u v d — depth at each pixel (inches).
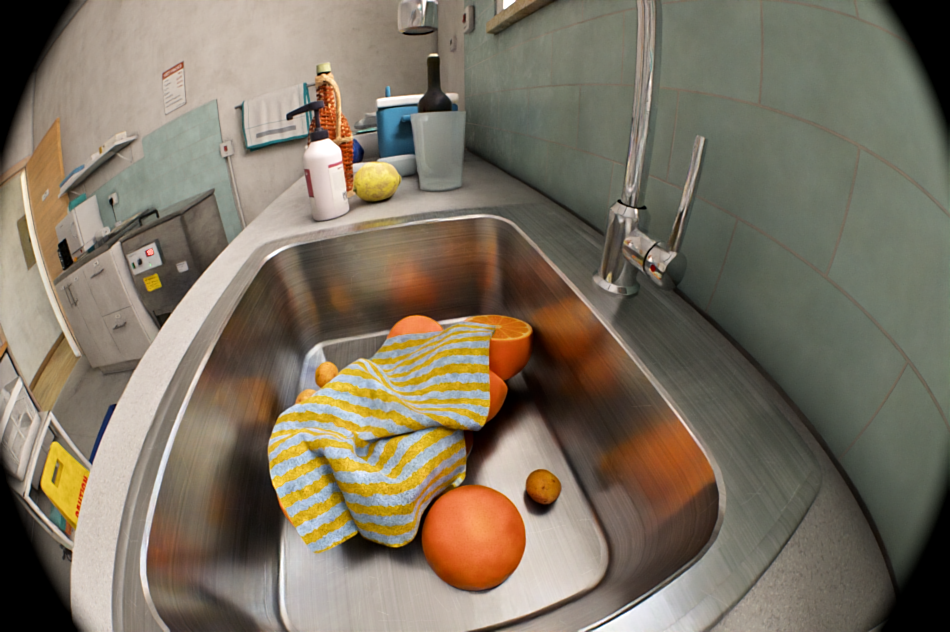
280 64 47.33
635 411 8.52
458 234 18.56
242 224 63.54
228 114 48.30
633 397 8.62
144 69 28.68
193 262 45.46
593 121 15.06
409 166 28.03
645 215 9.59
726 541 3.90
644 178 9.08
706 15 6.07
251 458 9.45
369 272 18.08
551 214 18.57
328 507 8.74
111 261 33.61
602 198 16.00
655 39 6.44
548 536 10.16
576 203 18.75
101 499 2.78
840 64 2.16
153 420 5.57
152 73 31.00
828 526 2.87
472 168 31.04
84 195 29.68
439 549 8.17
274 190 62.60
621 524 8.92
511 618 7.63
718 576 3.37
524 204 19.92
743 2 4.32
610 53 11.94
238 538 6.72
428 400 11.86
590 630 3.27
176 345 8.63
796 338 6.24
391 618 7.44
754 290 7.86
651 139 8.35
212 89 43.03
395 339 16.01
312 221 19.04
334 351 18.67
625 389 8.99
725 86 6.83
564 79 16.56
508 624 7.40
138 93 31.23
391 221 17.69
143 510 3.41
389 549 9.65
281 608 6.72
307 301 17.58
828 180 4.21
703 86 7.76
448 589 8.54
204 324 9.56
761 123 6.01
